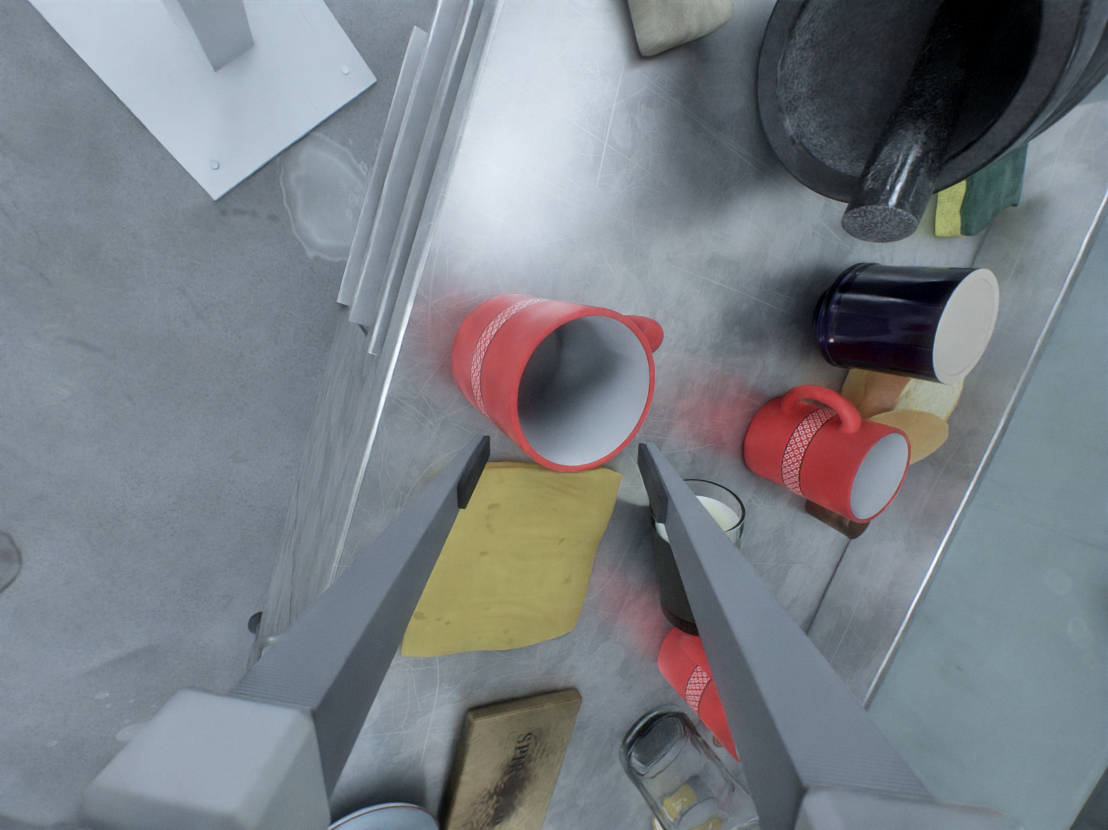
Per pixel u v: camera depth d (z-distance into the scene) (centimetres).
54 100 79.5
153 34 81.6
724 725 36.1
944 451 47.3
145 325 93.5
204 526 108.1
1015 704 40.3
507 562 31.6
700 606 6.9
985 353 46.1
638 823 50.9
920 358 31.7
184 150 87.7
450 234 25.6
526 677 37.2
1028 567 41.6
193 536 107.7
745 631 5.5
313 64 92.5
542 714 37.1
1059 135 44.6
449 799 36.1
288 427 110.2
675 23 25.4
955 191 41.4
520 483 30.3
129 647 108.2
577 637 38.4
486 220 26.2
